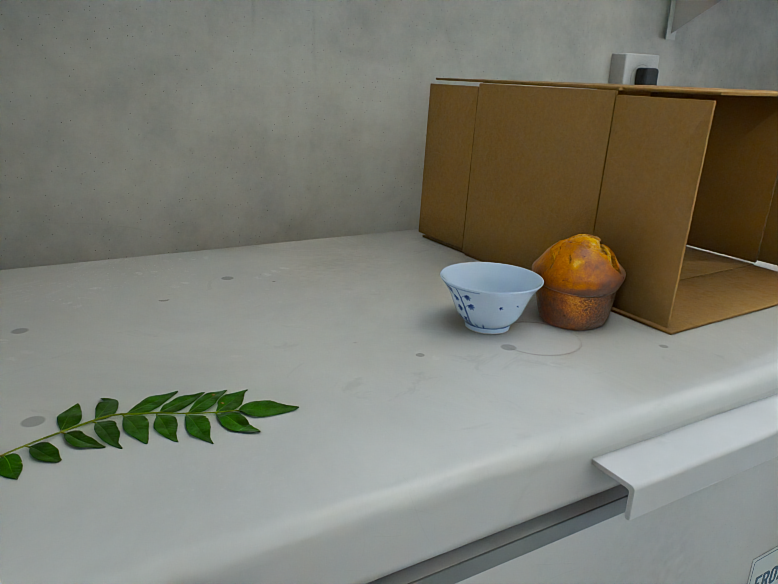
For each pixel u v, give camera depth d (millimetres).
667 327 558
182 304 592
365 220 976
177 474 347
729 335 569
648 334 564
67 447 368
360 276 692
